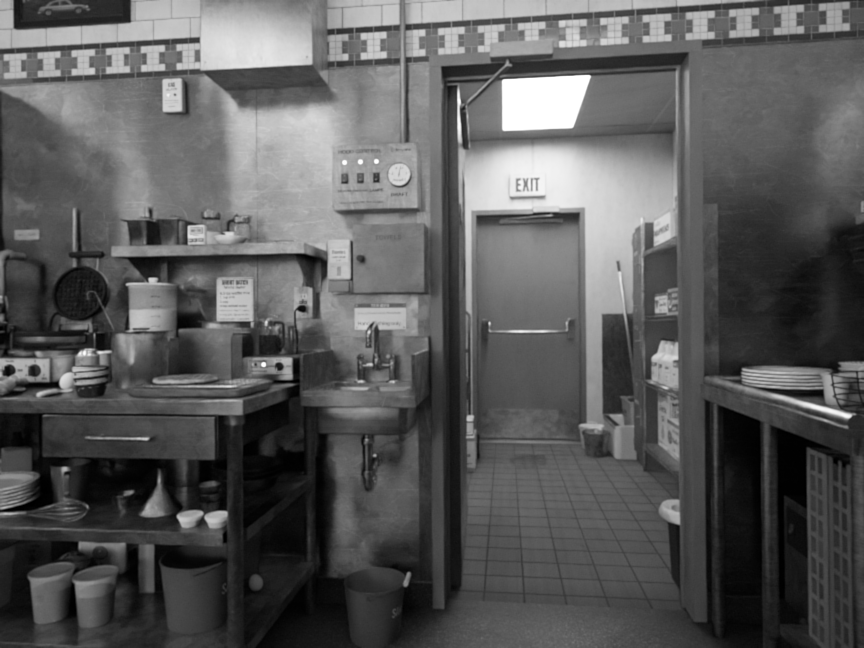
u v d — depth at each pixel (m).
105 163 2.423
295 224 2.332
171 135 2.391
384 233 2.168
